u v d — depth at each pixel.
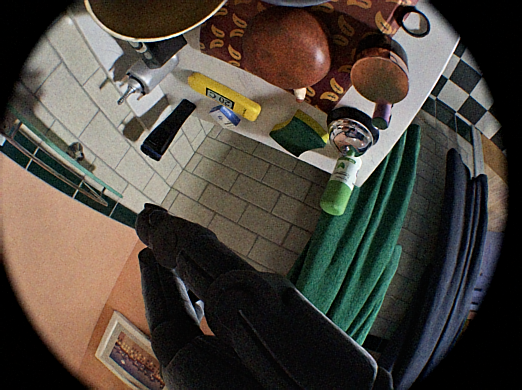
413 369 0.347
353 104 0.279
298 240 0.687
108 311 0.639
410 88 0.200
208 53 0.317
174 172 0.767
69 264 0.450
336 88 0.269
